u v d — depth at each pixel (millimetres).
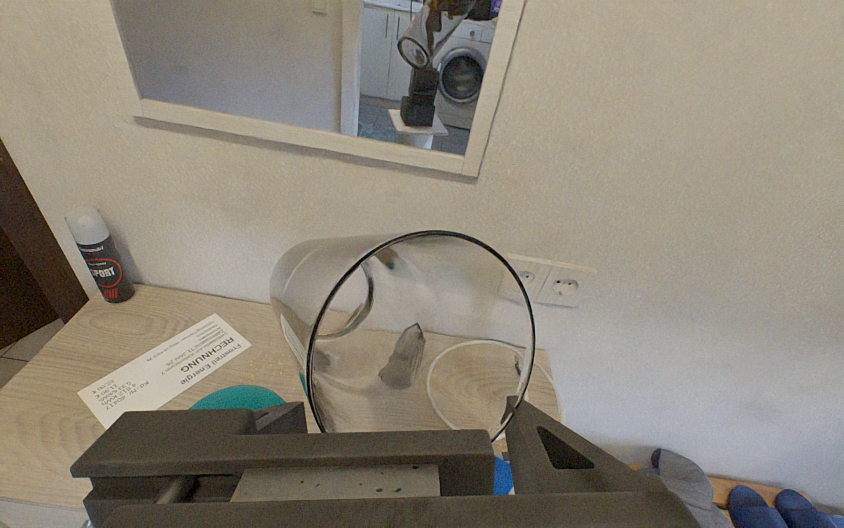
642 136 500
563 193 559
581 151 518
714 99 466
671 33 428
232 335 678
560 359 790
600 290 667
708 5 410
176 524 70
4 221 657
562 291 674
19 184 614
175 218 644
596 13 422
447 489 87
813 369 747
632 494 74
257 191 598
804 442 906
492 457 84
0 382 1416
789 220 556
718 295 653
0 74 517
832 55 428
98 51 489
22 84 523
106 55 491
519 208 580
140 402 572
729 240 585
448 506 72
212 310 714
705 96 464
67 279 736
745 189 533
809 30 416
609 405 876
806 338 698
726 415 864
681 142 500
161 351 636
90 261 627
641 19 422
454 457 84
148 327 668
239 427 92
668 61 445
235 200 612
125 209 641
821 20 410
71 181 615
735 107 469
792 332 692
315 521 70
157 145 563
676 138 498
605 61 450
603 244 608
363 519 70
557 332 741
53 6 461
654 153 512
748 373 770
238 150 558
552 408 668
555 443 124
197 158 571
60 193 631
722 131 488
